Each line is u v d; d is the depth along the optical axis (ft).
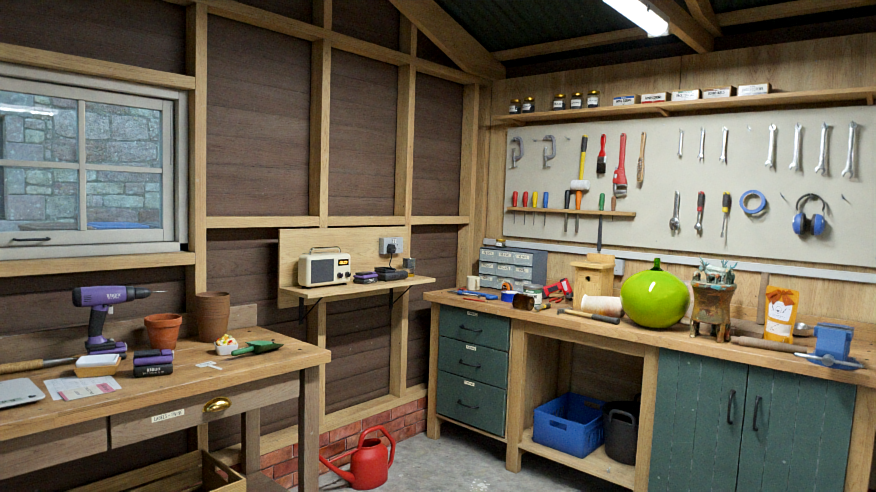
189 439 7.753
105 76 6.453
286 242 8.332
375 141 10.025
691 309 8.535
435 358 10.736
